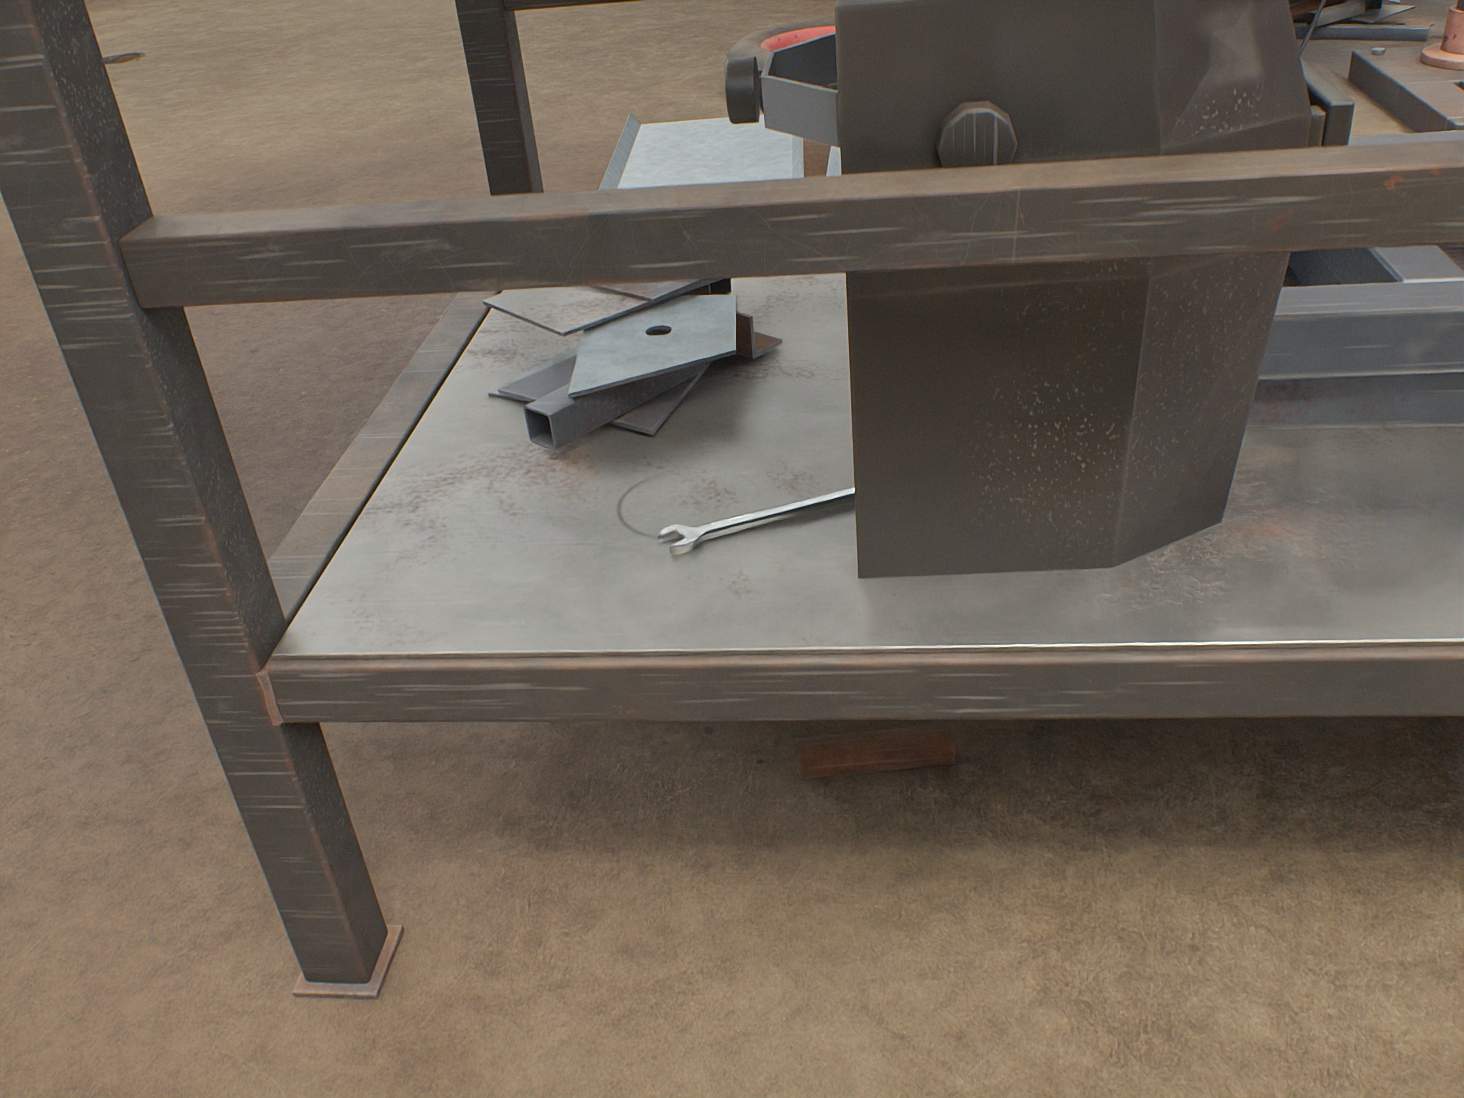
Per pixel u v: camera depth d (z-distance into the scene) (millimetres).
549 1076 704
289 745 668
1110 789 849
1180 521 648
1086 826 823
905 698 609
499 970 768
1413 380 714
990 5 505
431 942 791
